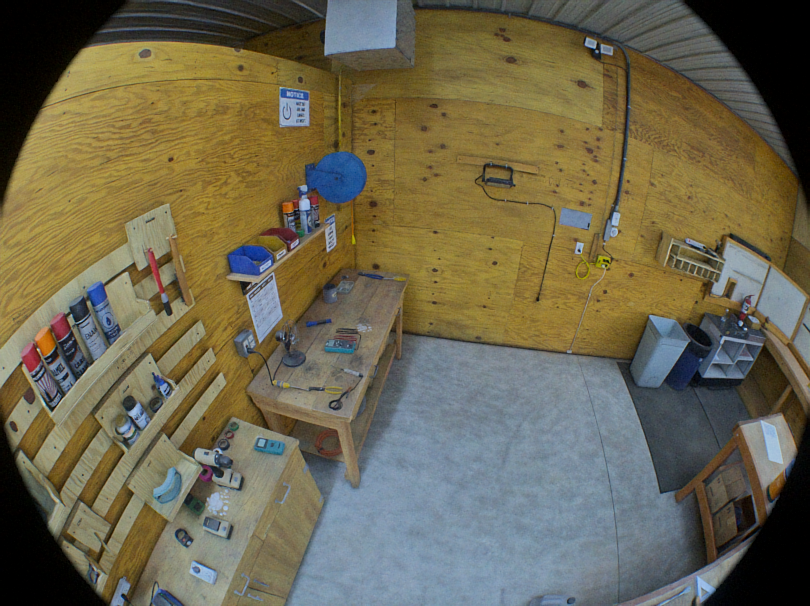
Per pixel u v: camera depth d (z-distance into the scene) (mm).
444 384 2826
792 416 1046
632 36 1114
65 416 367
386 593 1256
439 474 2034
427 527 1673
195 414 1080
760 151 1113
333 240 2487
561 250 2615
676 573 855
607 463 1953
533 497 1811
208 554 738
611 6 832
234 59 870
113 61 318
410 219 2776
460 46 1817
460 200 2589
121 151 548
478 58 1853
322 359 1746
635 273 2517
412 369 2992
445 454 2185
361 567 1407
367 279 2595
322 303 2261
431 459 2147
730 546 544
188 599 517
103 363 536
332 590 1243
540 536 1534
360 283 2533
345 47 1228
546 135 2100
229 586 648
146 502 673
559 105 1919
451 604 1182
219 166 1061
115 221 615
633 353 2994
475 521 1696
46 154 247
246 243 1370
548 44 1615
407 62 1536
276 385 1527
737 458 1452
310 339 1897
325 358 1754
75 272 485
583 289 2759
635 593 897
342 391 1545
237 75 940
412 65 1633
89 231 514
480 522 1686
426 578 1352
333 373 1653
